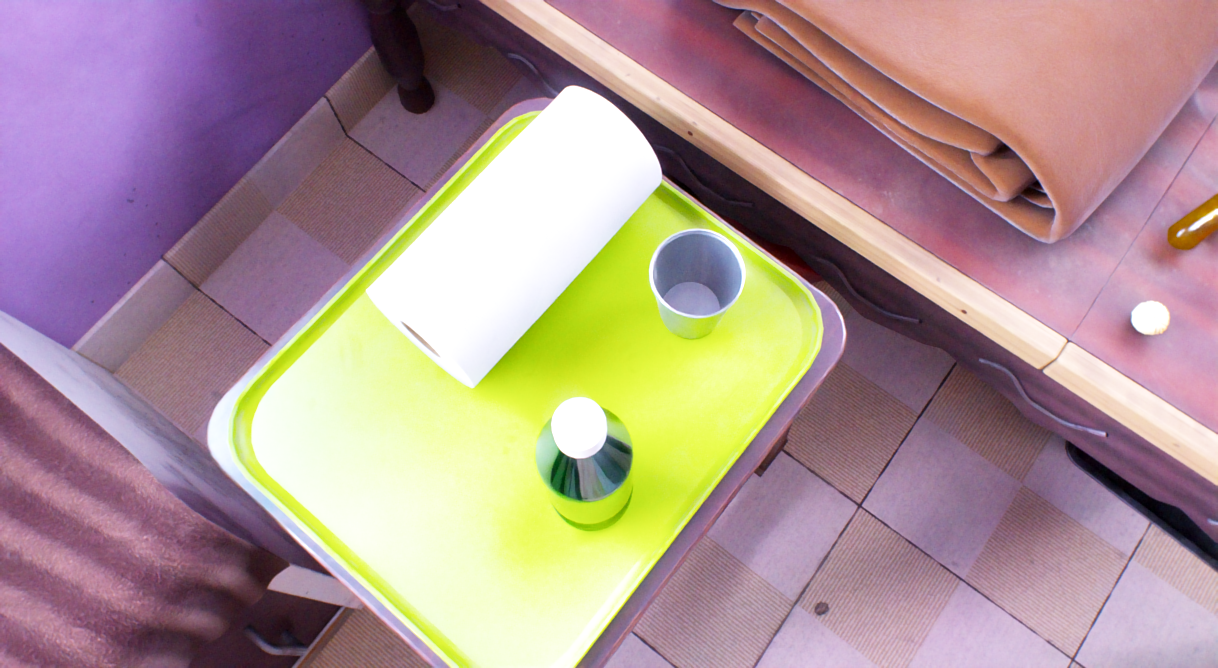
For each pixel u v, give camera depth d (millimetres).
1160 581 1269
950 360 1365
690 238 774
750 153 886
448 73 1517
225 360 1365
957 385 1354
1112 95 808
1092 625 1251
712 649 1240
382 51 1332
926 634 1247
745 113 901
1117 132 811
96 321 1276
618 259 850
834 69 864
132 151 1152
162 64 1112
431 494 782
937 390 1351
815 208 875
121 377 1357
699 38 927
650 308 835
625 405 806
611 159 766
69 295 1207
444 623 750
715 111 901
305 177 1456
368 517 777
